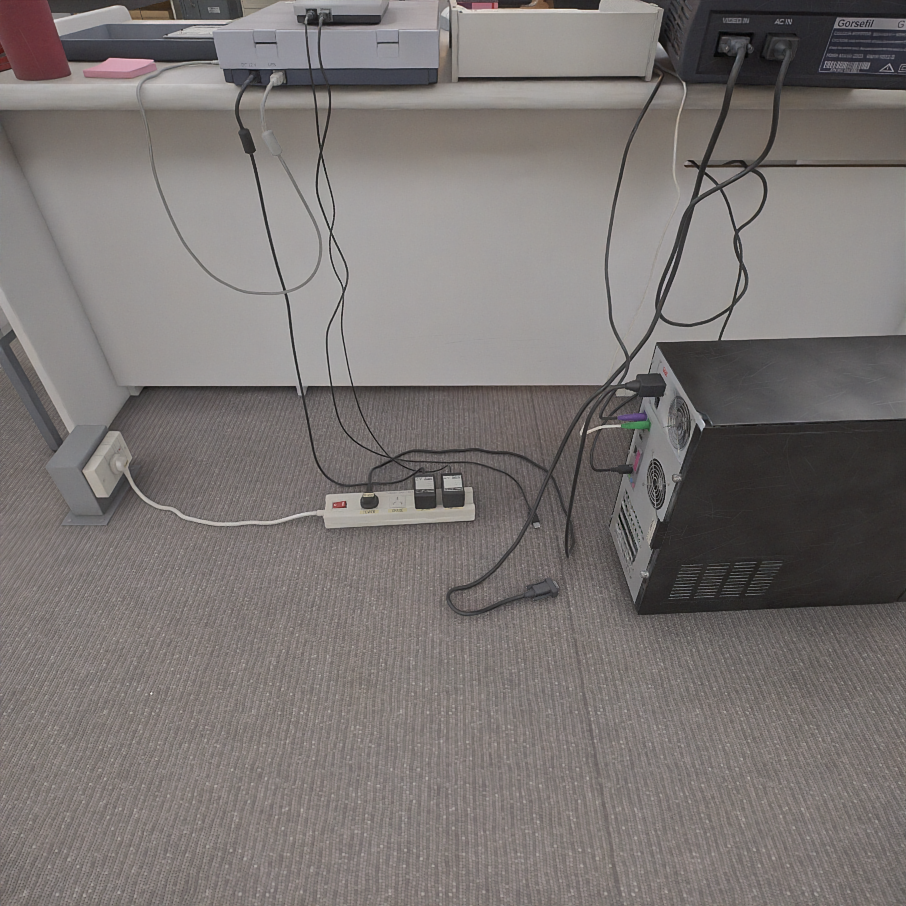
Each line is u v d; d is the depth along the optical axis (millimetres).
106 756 841
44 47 870
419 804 794
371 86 862
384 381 1411
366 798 800
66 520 1172
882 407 758
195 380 1408
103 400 1360
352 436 1370
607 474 1273
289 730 868
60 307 1210
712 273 1235
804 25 707
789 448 765
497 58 856
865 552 917
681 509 830
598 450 1332
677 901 715
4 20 837
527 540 1136
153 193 1130
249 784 813
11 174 1076
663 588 951
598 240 1190
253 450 1333
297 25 832
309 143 1073
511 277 1241
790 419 740
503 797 800
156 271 1231
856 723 874
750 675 931
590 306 1284
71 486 1129
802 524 865
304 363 1378
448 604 1007
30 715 885
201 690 913
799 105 873
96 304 1280
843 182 1118
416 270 1230
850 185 1121
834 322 1310
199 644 972
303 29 805
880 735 861
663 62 999
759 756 840
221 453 1326
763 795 802
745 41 696
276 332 1325
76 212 1153
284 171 1104
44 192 1128
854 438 759
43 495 1228
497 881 730
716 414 747
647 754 842
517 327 1317
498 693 909
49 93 861
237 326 1315
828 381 801
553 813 786
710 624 999
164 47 992
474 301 1276
